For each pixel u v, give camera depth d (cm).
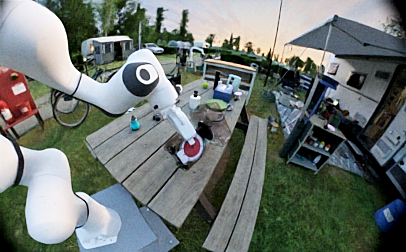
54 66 10.5
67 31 675.3
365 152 118.7
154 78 26.7
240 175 81.3
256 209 58.3
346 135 220.9
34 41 5.5
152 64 28.0
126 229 32.2
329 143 109.6
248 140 115.8
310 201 88.1
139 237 30.9
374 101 103.7
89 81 21.8
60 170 16.5
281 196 100.3
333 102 254.7
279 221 77.0
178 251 58.8
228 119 88.4
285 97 320.9
